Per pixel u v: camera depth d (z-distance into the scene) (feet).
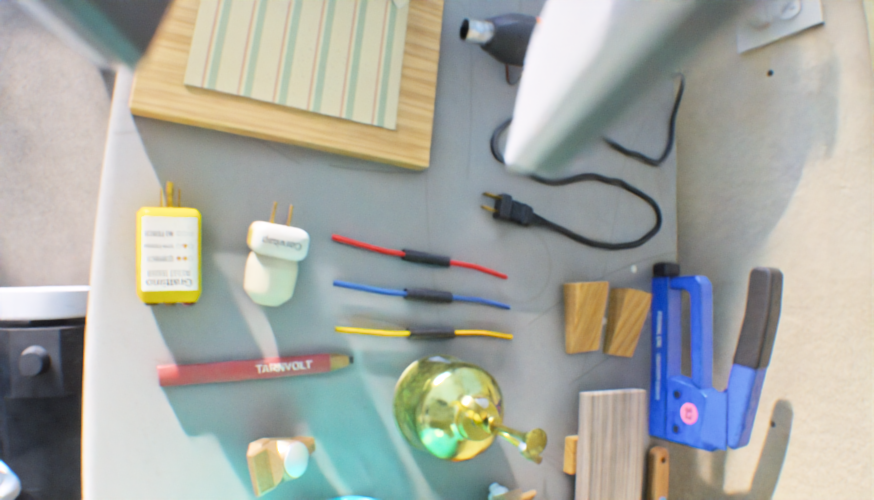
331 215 1.427
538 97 0.195
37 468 2.404
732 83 2.079
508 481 1.638
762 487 1.796
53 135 3.051
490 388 1.401
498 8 1.729
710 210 2.147
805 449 1.673
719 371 2.035
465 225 1.618
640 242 1.939
